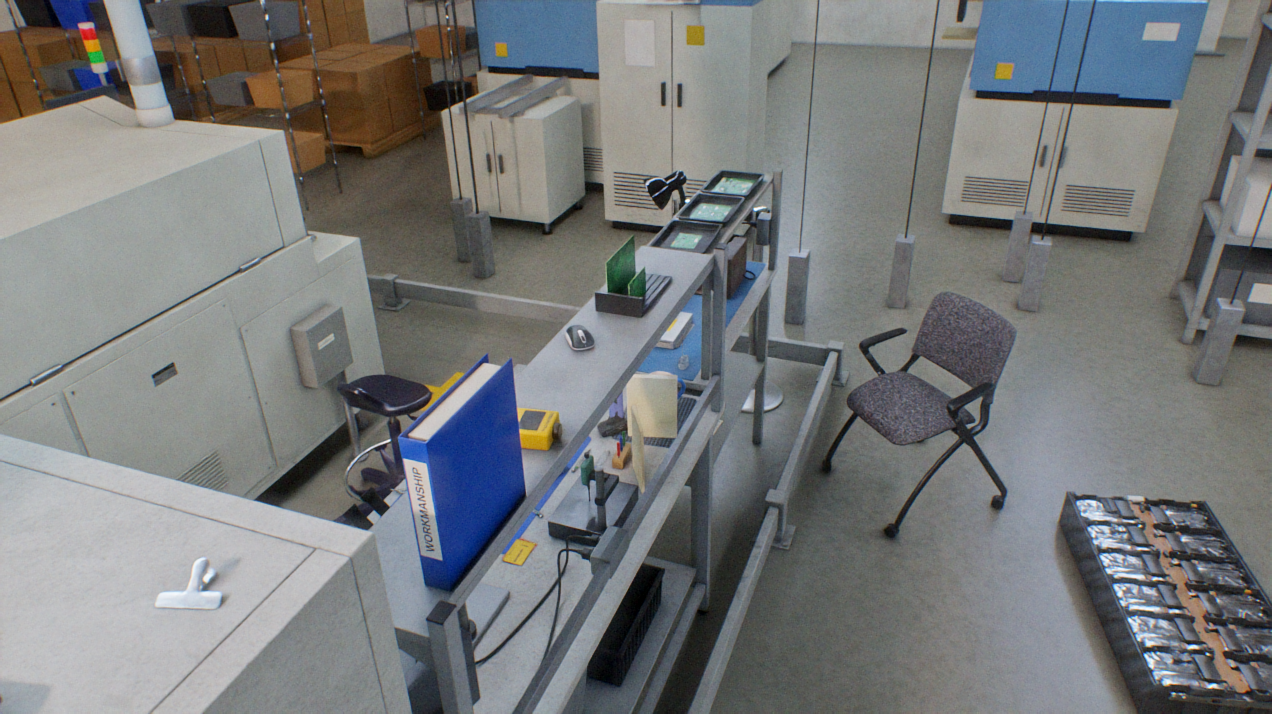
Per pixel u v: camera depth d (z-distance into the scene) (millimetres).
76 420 2867
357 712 1169
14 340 2663
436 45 8335
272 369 3656
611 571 2070
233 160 3325
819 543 3624
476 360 5010
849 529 3693
